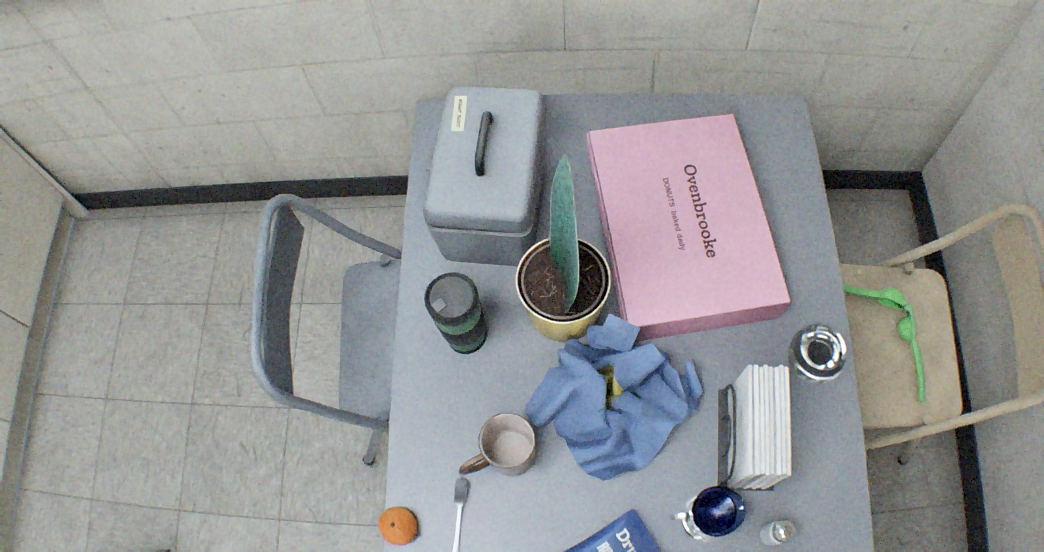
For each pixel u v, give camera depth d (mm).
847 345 1145
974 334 1697
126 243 2166
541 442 1115
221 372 1971
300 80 1673
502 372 1165
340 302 2038
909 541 1667
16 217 1839
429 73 1661
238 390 1947
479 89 1183
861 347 1431
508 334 1190
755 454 938
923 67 1565
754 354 1150
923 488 1720
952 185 1805
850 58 1561
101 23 1438
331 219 1422
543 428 1124
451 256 1228
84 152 1921
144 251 2149
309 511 1802
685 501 1056
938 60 1536
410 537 1033
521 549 1050
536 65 1635
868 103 1712
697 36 1528
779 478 961
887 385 1393
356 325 1518
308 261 2097
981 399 1649
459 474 1101
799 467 1071
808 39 1514
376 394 1454
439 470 1106
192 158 1975
